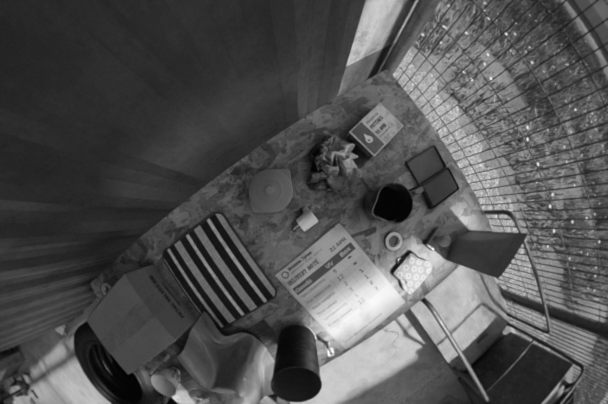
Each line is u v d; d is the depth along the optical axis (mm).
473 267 462
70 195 377
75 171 354
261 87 597
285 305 582
